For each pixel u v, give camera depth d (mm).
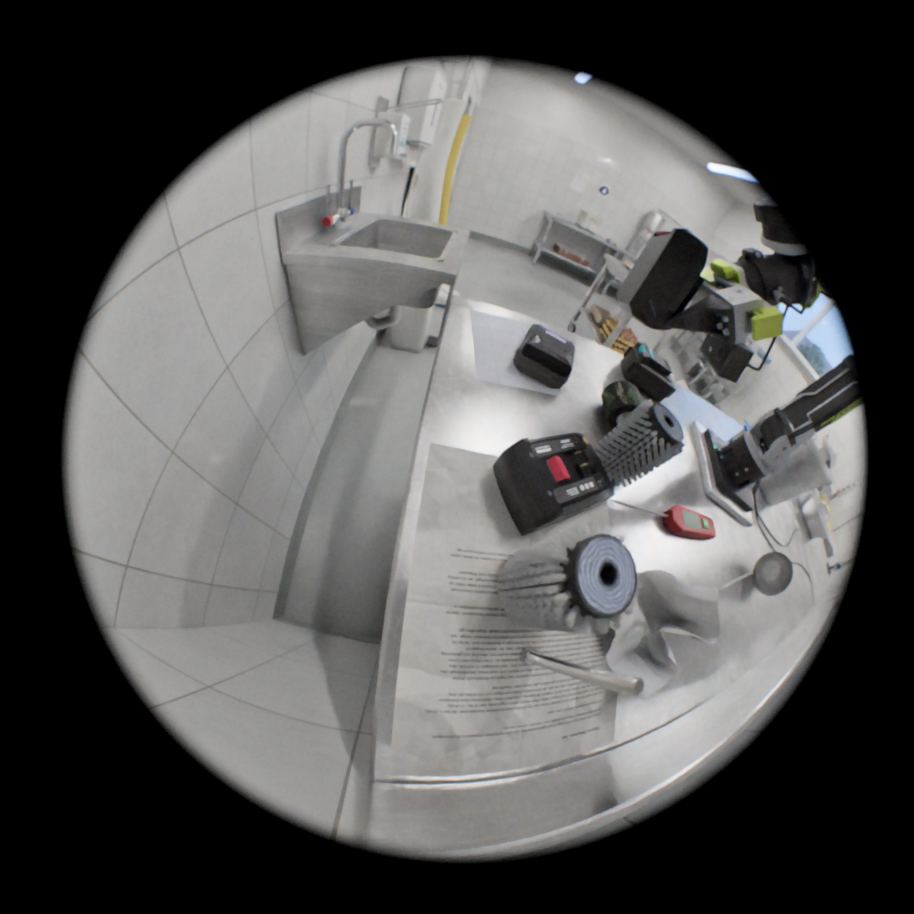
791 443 236
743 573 289
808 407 204
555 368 328
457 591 198
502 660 177
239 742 104
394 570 196
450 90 577
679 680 186
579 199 2615
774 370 1788
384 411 1325
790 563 232
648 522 283
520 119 1719
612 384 334
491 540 227
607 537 140
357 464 1149
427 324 1425
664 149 1542
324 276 480
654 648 197
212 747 79
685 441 403
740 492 342
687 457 380
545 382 346
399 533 213
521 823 68
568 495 202
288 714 187
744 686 159
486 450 273
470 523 230
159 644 178
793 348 1463
